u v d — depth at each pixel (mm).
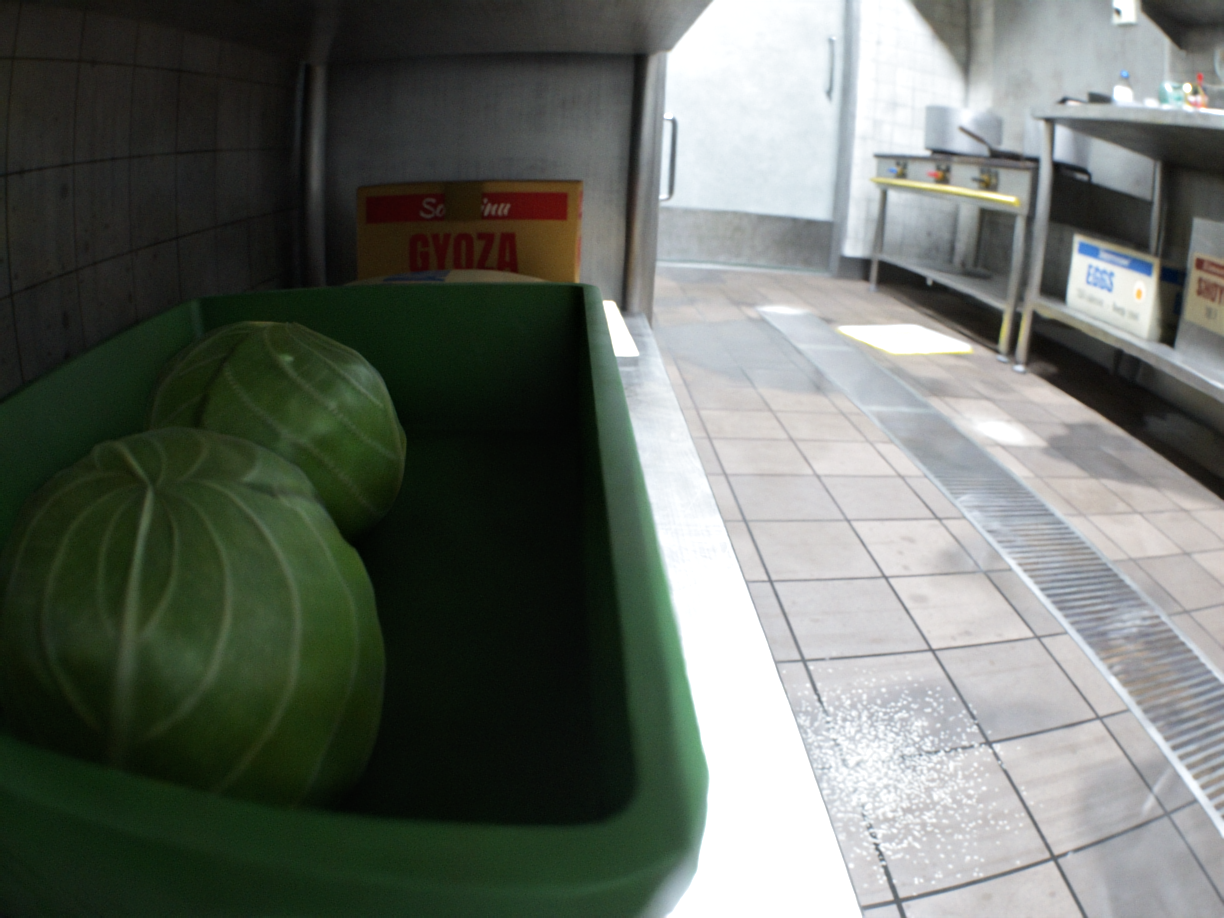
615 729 153
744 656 345
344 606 197
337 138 976
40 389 296
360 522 343
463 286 523
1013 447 1296
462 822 225
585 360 387
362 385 341
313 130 904
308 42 665
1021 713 607
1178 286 1357
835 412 1411
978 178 1917
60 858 100
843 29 2863
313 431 303
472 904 89
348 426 320
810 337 2011
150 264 596
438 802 232
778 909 208
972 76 2808
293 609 177
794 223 3254
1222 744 513
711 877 222
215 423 282
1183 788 474
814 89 2988
